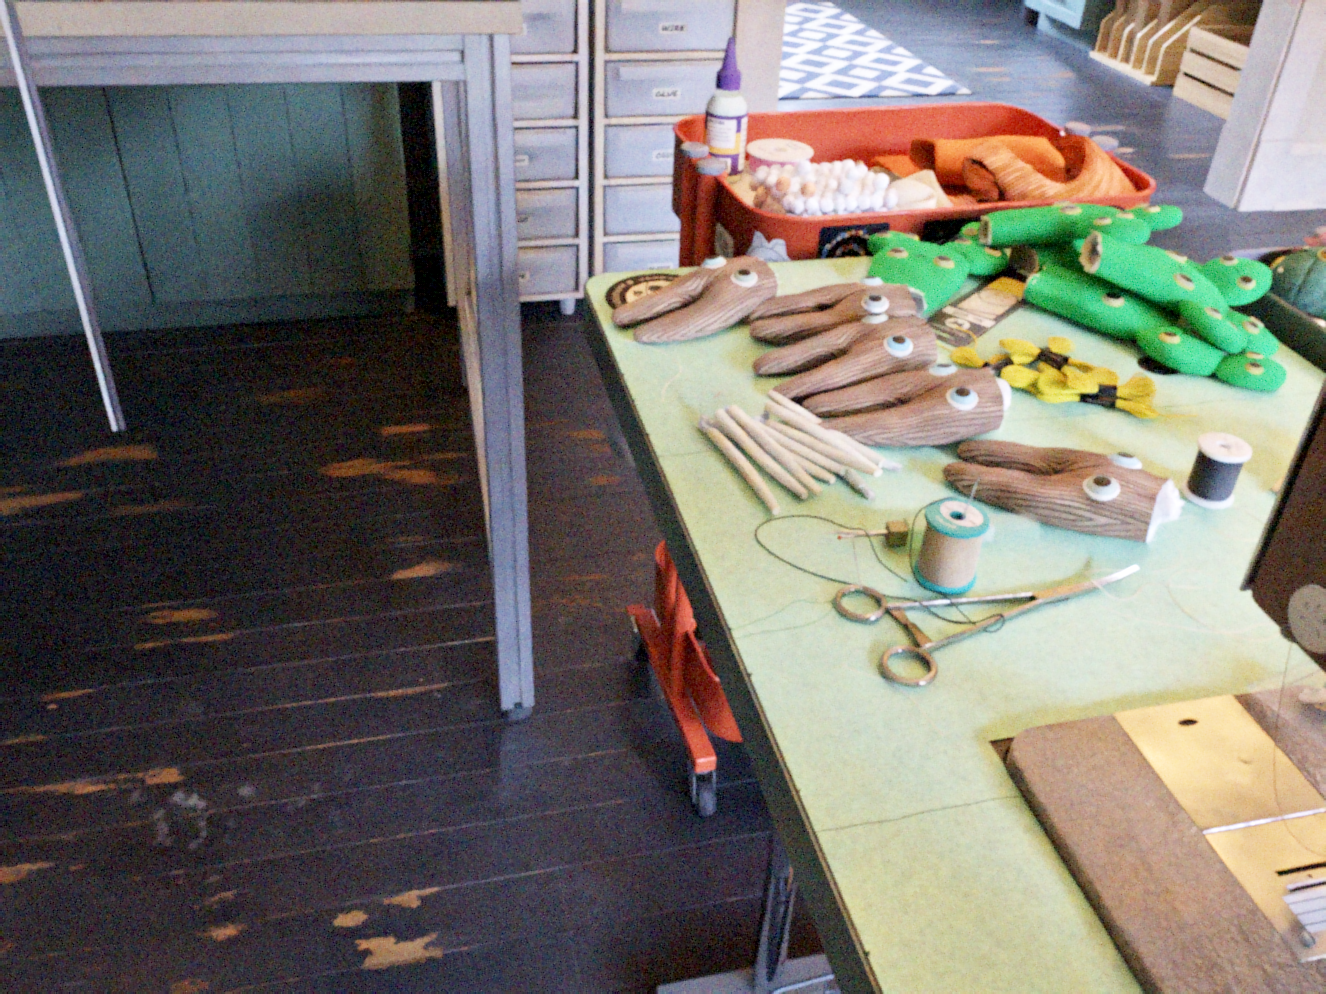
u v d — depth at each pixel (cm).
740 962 125.0
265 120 218.3
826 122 127.8
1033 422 76.7
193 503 190.9
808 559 63.3
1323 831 48.0
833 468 69.5
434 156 245.1
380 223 234.4
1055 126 125.4
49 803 138.9
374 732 150.5
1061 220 93.6
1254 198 326.5
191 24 98.2
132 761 144.8
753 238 102.4
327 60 103.8
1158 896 45.0
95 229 222.1
